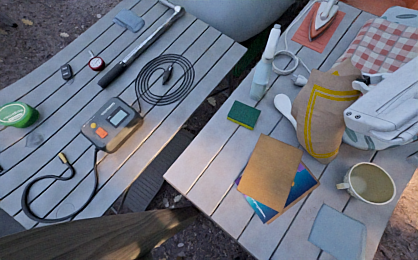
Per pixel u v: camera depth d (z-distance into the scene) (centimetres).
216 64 90.2
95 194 74.7
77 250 26.3
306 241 65.4
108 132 73.8
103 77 85.9
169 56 91.7
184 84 86.9
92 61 90.0
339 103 51.6
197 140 77.1
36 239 24.3
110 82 87.5
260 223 67.4
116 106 77.0
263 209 68.3
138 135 80.6
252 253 64.8
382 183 65.9
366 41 78.7
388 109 36.6
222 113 80.3
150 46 94.4
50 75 90.9
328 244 64.4
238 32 121.5
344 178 66.5
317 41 89.5
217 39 95.6
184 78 87.8
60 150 79.8
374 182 67.9
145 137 80.2
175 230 78.6
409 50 77.3
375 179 67.6
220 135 77.4
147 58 92.3
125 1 103.7
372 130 36.4
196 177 72.7
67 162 77.1
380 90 39.4
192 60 91.3
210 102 161.0
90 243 28.9
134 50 90.3
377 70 75.2
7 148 81.2
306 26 92.3
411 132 33.7
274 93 82.4
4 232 136.0
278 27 59.7
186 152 75.7
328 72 57.9
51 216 72.3
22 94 88.0
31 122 82.6
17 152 80.0
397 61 76.1
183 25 97.7
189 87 86.3
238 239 66.2
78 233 29.0
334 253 63.6
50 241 25.1
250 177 71.3
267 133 77.1
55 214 72.4
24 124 81.5
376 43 78.5
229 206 69.3
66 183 75.6
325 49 88.4
